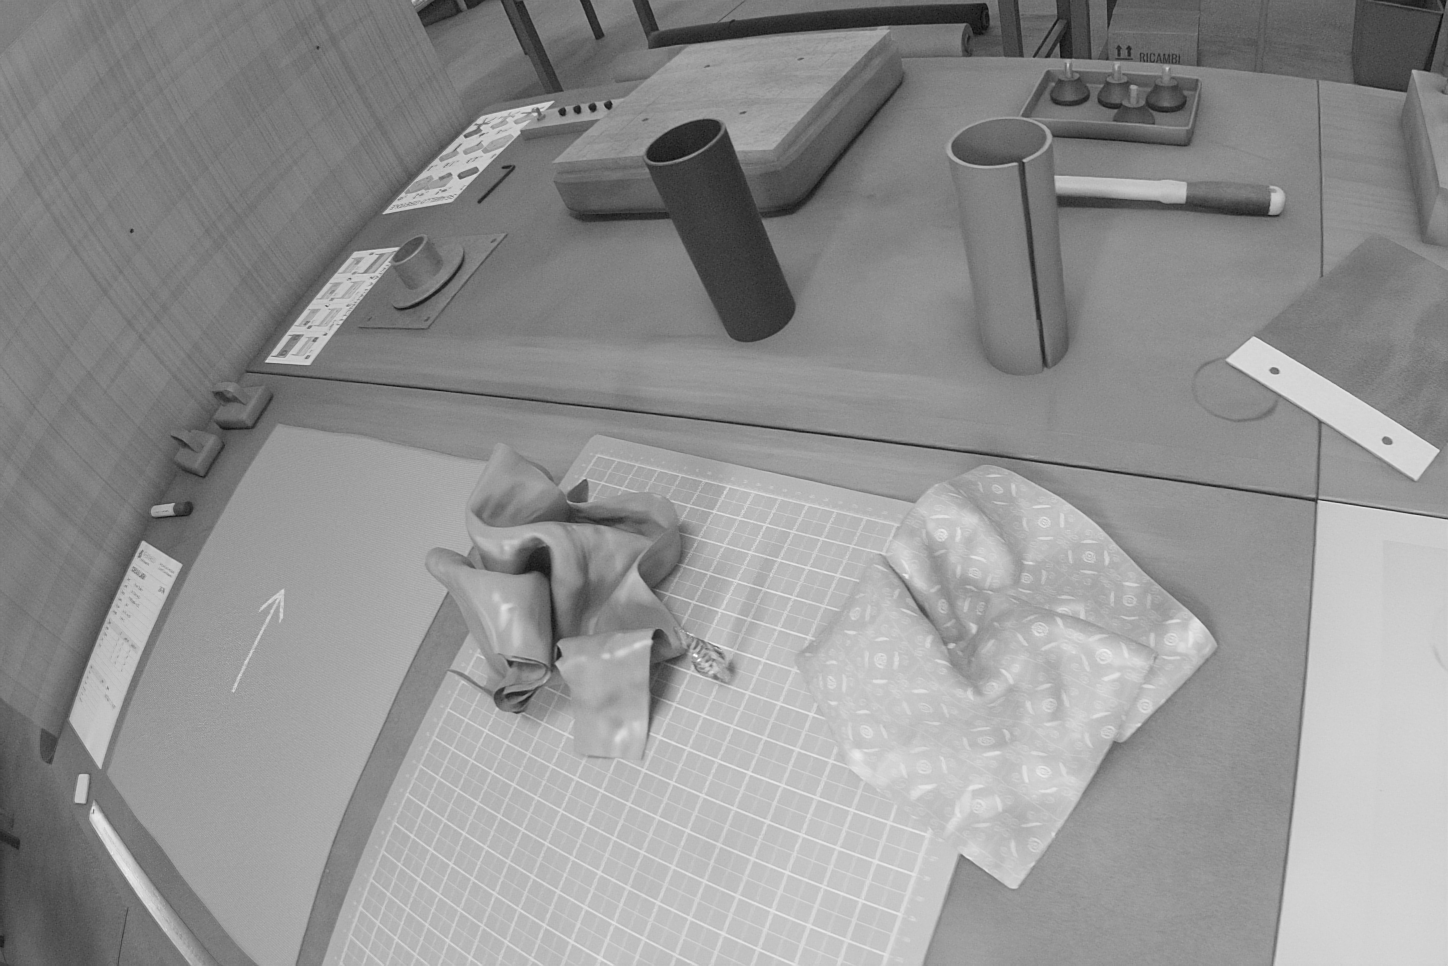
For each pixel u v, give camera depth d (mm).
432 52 982
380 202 980
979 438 613
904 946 409
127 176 482
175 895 374
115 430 557
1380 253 720
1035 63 979
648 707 489
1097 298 697
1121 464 593
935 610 491
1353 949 400
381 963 379
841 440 619
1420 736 467
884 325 691
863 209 798
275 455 667
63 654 467
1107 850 441
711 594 541
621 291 754
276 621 539
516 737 480
